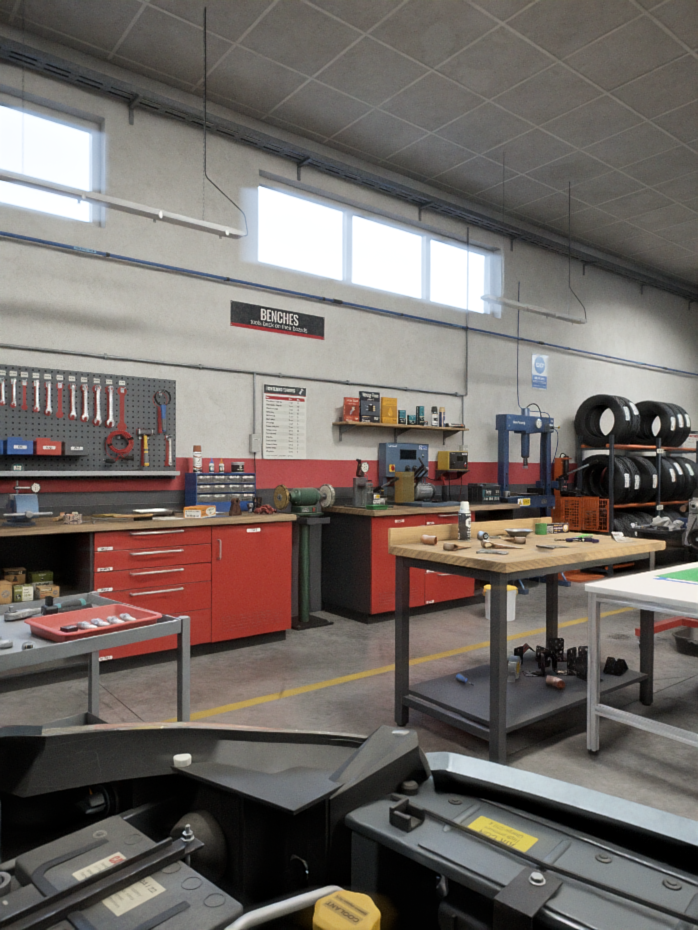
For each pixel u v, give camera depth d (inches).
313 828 29.83
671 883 24.60
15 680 139.72
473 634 189.34
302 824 30.32
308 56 171.53
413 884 30.37
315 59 172.77
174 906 23.58
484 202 264.98
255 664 159.34
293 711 128.83
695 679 149.93
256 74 179.52
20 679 140.32
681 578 116.25
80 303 170.29
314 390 216.70
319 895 25.07
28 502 136.21
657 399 359.47
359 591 202.94
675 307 371.19
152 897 24.13
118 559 150.71
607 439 293.73
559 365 302.26
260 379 203.91
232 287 197.55
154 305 182.58
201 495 182.25
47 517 164.01
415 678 149.46
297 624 196.55
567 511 293.74
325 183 218.60
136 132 178.93
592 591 109.40
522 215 277.92
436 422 242.88
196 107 189.73
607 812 27.61
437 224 251.72
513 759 108.16
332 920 21.82
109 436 171.88
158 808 32.79
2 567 158.62
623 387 337.32
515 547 118.06
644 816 26.98
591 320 318.32
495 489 238.57
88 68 163.90
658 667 158.85
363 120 202.98
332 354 221.15
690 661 163.97
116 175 175.70
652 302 354.95
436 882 35.05
